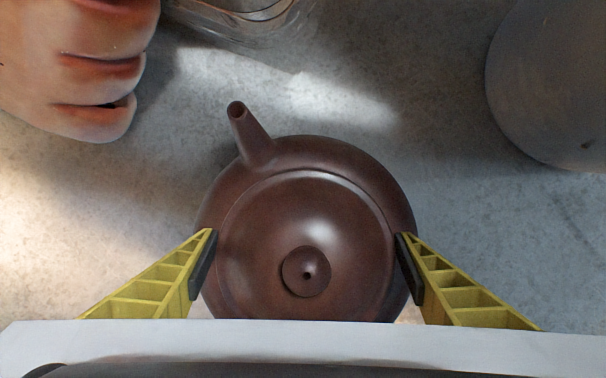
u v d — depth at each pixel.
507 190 0.194
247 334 0.065
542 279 0.194
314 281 0.118
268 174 0.153
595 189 0.193
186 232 0.196
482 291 0.110
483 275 0.194
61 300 0.197
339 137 0.194
